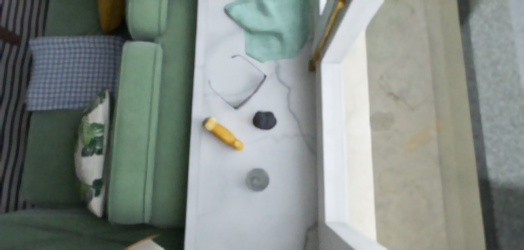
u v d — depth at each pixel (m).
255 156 0.769
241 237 0.732
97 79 1.217
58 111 1.204
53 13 1.294
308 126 0.783
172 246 0.965
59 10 1.293
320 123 0.686
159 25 0.898
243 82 0.806
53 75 1.221
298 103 0.795
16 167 1.600
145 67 0.851
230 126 0.783
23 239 0.974
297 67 0.813
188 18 0.928
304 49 0.823
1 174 1.593
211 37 0.830
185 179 0.843
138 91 0.836
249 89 0.802
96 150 0.846
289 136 0.778
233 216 0.741
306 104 0.794
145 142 0.820
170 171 0.841
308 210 0.744
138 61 0.849
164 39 0.914
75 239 0.971
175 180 0.837
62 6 1.296
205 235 0.733
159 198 0.832
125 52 0.853
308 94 0.799
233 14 0.822
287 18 0.814
